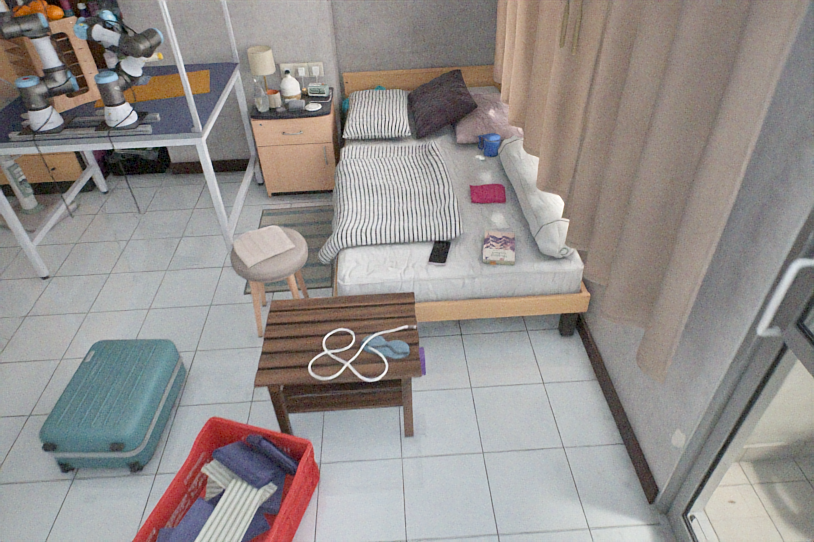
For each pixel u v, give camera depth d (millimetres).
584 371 2297
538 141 2464
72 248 3108
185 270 2917
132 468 1963
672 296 1335
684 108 1241
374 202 2553
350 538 1797
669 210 1404
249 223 3241
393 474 1967
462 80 3295
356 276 2214
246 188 3151
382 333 1981
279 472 1911
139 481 1981
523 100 2661
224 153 3663
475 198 2601
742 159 1080
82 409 1966
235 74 3020
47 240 3178
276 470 1845
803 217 1103
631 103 1444
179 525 1655
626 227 1485
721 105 1069
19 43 2470
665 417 1727
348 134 3066
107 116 2399
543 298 2264
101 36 2212
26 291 2829
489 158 2932
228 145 3628
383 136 3091
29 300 2774
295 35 3211
